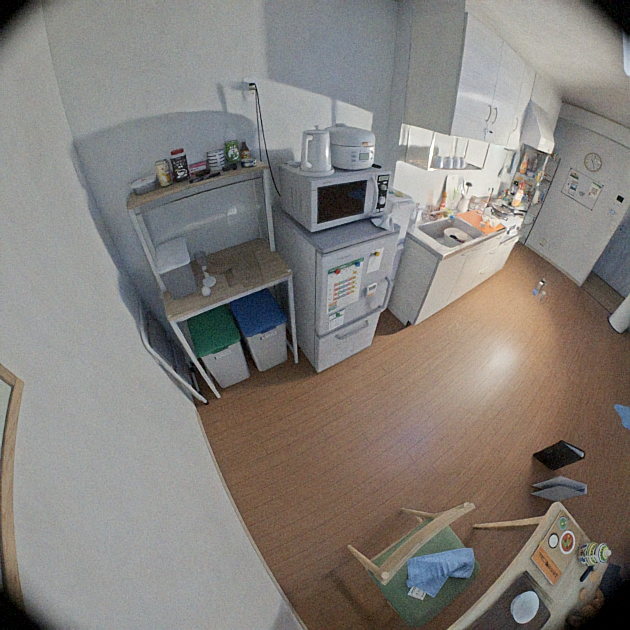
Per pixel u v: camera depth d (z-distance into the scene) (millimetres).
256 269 1305
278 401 1697
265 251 1424
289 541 1056
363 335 1778
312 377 1831
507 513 1017
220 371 1596
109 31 441
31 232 376
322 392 1747
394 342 2038
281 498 1240
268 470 1362
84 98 572
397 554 561
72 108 567
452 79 884
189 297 1170
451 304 2340
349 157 988
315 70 981
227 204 1297
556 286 2599
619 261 2405
